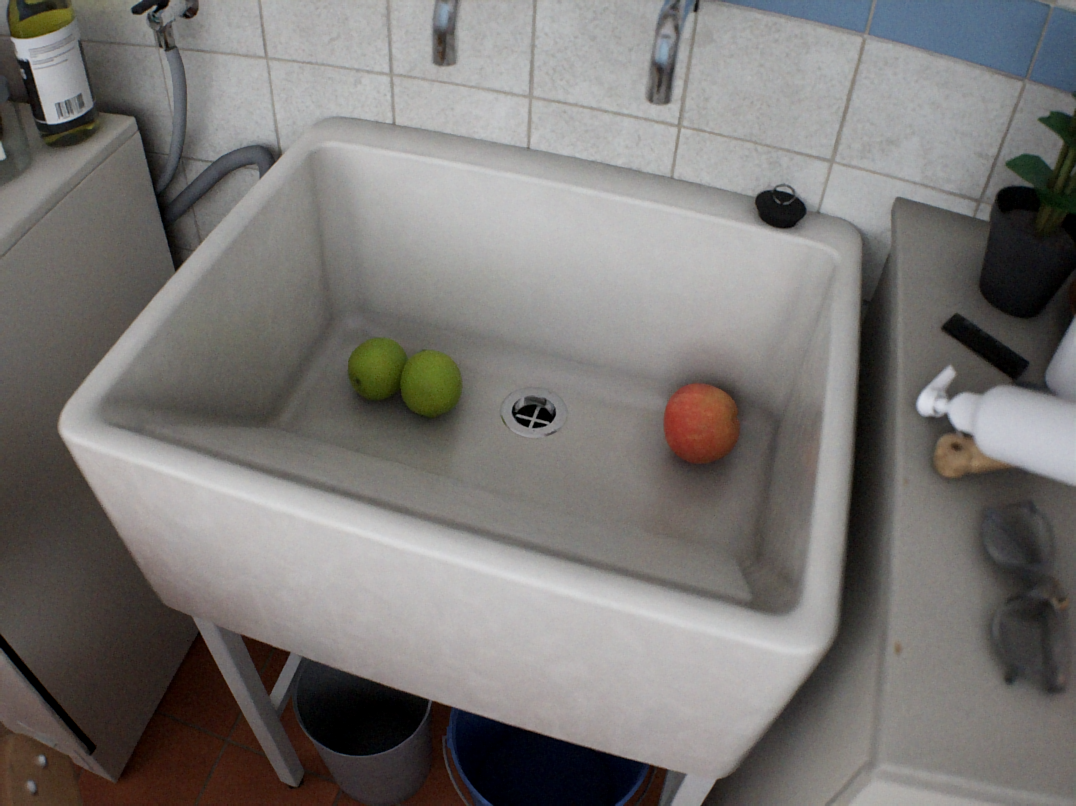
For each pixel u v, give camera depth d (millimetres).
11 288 848
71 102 892
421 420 995
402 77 903
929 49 718
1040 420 507
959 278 748
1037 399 520
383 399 1013
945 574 539
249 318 872
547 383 1041
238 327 855
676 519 919
